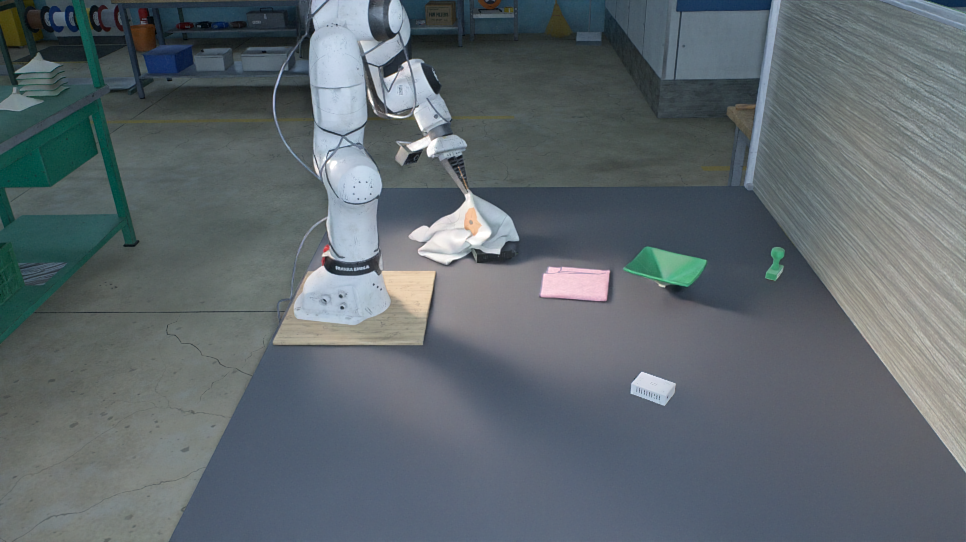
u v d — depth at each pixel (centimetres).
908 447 134.0
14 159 307.3
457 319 174.7
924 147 140.9
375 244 170.9
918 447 133.9
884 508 121.5
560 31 870.7
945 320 134.2
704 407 144.9
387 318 174.0
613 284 188.0
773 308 176.5
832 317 172.6
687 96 585.4
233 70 677.0
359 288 170.6
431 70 191.7
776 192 219.4
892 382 150.7
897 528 117.8
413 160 211.7
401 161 208.6
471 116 606.6
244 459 134.3
